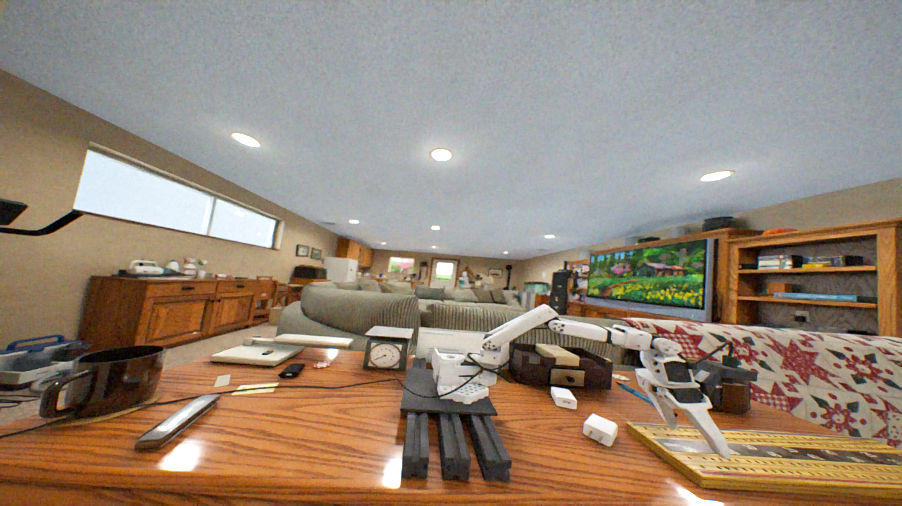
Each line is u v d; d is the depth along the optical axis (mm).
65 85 1326
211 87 1257
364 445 286
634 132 1357
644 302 2850
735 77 980
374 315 856
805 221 1981
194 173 2263
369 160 1926
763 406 482
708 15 774
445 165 1913
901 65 883
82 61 1151
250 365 492
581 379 496
